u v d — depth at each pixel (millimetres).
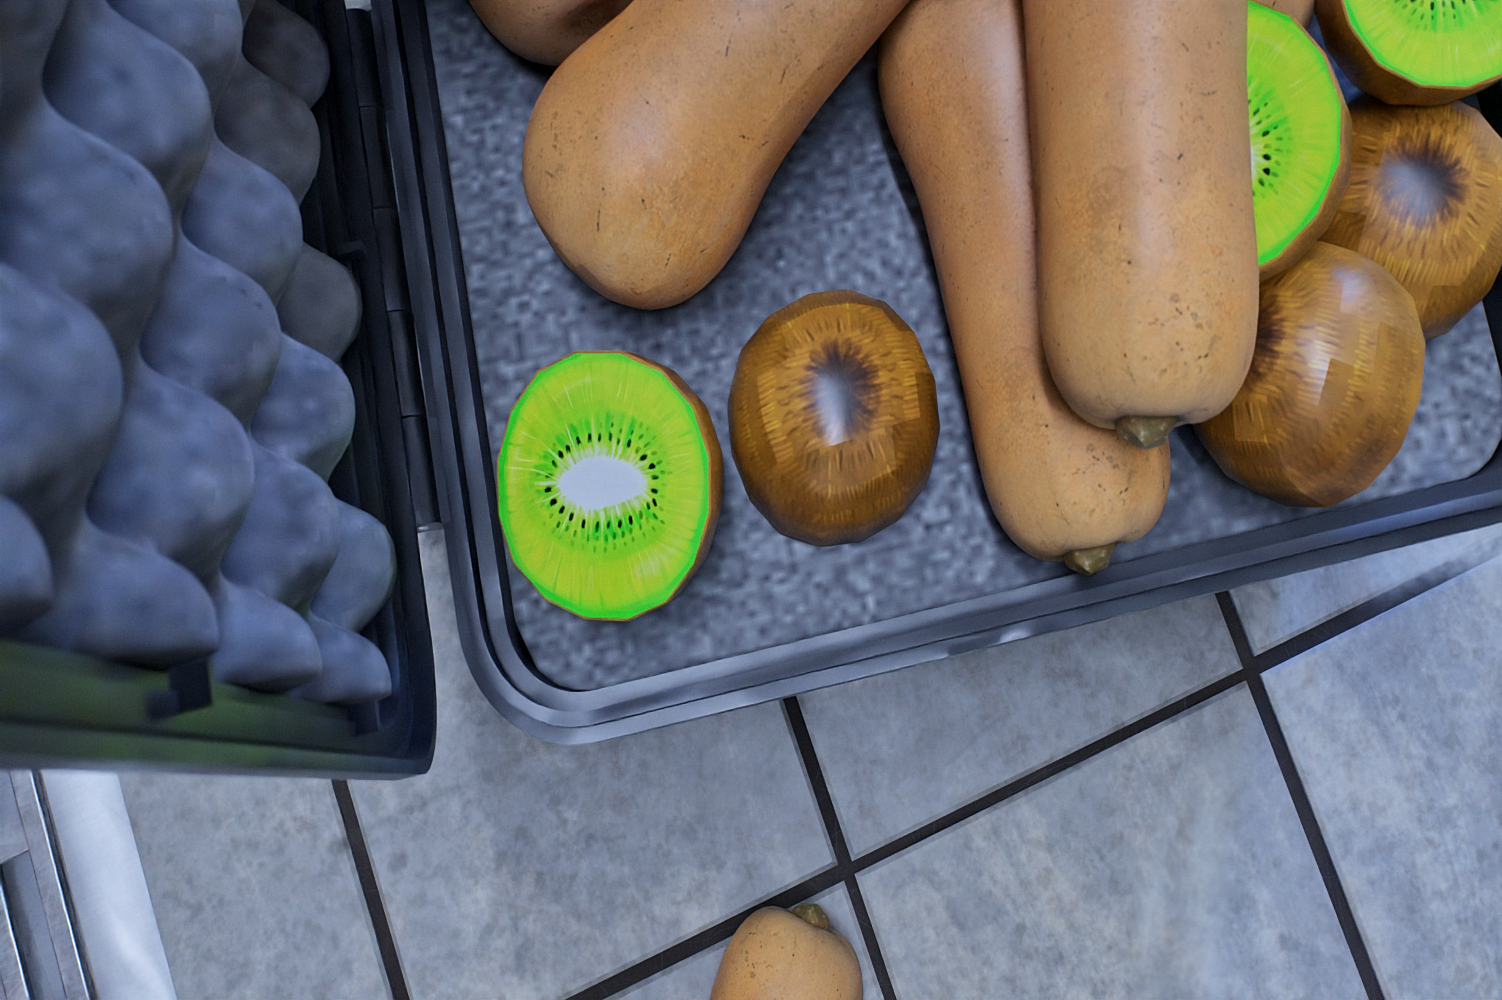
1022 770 496
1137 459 335
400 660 341
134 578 200
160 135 237
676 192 335
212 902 488
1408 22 342
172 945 485
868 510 358
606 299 387
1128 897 490
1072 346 301
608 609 346
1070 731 498
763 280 388
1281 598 506
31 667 161
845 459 349
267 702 253
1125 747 498
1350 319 332
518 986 484
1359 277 337
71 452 181
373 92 373
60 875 486
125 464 222
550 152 339
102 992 479
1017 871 491
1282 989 486
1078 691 501
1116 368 295
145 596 200
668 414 340
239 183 287
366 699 308
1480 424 384
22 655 168
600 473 345
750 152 339
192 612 204
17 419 176
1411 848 493
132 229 210
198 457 229
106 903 483
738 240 357
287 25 347
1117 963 487
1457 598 507
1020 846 492
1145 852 492
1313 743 499
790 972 440
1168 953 487
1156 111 291
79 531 195
